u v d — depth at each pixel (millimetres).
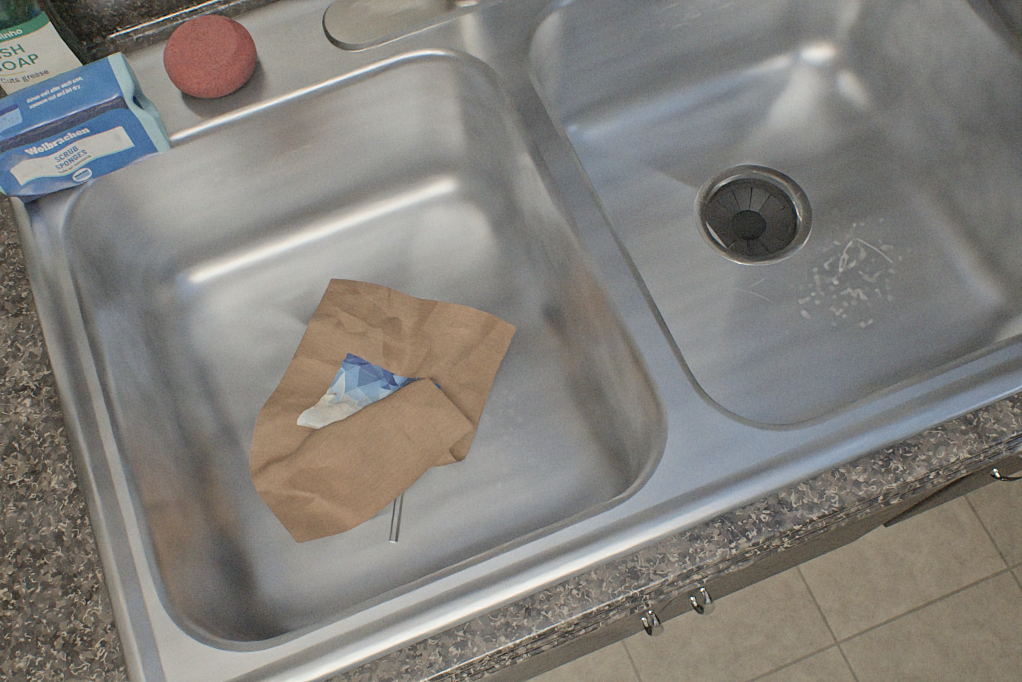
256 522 843
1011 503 1550
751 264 915
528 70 791
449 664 625
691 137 968
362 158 895
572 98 936
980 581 1508
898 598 1505
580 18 841
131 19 820
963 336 875
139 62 811
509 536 827
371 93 824
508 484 846
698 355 882
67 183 755
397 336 900
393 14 811
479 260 928
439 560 823
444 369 868
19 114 709
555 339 882
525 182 812
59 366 710
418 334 903
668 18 887
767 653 1484
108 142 739
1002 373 674
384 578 820
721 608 1512
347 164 894
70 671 635
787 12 948
